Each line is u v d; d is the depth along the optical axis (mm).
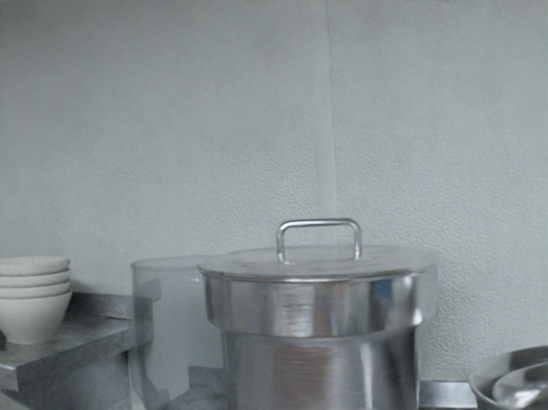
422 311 521
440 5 711
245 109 809
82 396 781
